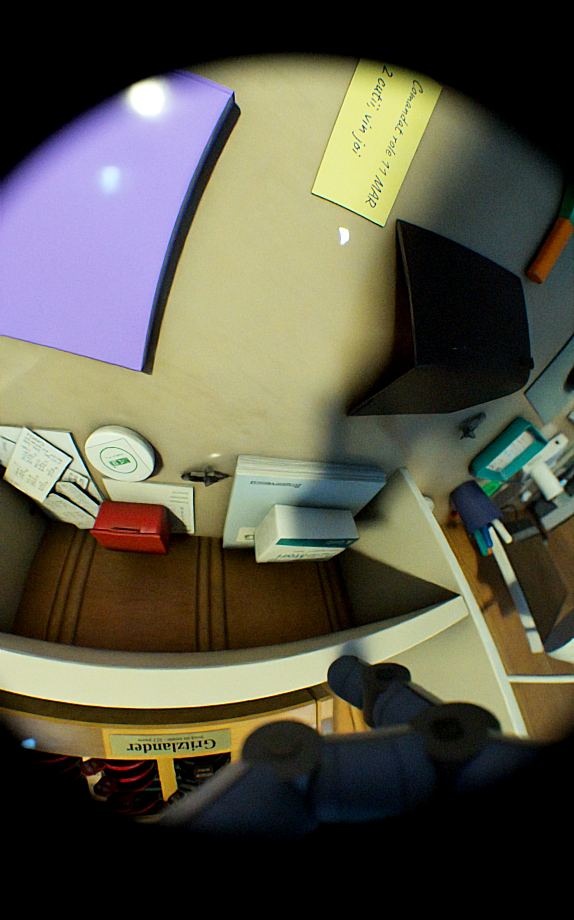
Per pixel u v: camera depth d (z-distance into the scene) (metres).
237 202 0.086
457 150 0.064
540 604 0.305
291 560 0.305
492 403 0.239
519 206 0.083
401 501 0.291
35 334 0.096
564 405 0.271
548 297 0.136
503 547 0.371
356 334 0.158
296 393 0.189
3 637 0.091
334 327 0.152
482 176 0.073
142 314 0.112
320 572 0.394
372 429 0.237
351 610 0.355
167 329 0.131
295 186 0.084
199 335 0.140
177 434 0.197
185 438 0.203
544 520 0.775
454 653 0.170
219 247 0.103
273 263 0.115
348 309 0.143
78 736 0.056
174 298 0.118
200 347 0.146
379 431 0.242
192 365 0.154
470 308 0.115
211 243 0.100
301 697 0.119
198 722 0.088
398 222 0.098
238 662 0.109
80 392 0.145
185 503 0.273
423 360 0.112
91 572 0.254
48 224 0.059
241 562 0.360
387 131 0.061
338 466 0.269
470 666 0.150
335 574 0.399
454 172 0.075
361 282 0.130
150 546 0.251
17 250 0.060
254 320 0.140
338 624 0.332
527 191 0.073
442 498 0.430
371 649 0.130
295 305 0.137
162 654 0.185
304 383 0.183
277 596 0.338
